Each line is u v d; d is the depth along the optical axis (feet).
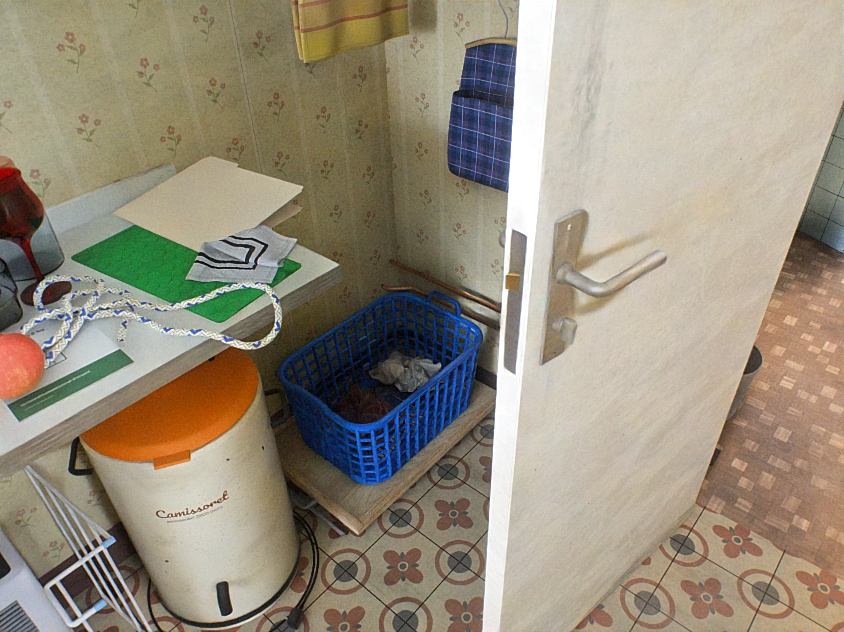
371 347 6.747
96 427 3.666
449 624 4.730
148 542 4.021
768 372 6.867
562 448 3.008
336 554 5.225
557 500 3.271
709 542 5.225
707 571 5.018
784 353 7.113
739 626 4.662
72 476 4.546
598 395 2.994
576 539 3.748
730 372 4.202
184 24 3.932
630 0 1.846
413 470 5.468
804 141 3.189
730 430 6.208
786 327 7.489
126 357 2.814
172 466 3.575
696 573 5.007
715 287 3.324
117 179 3.980
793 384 6.706
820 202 8.909
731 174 2.820
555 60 1.759
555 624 4.277
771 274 3.816
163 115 4.050
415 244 6.202
